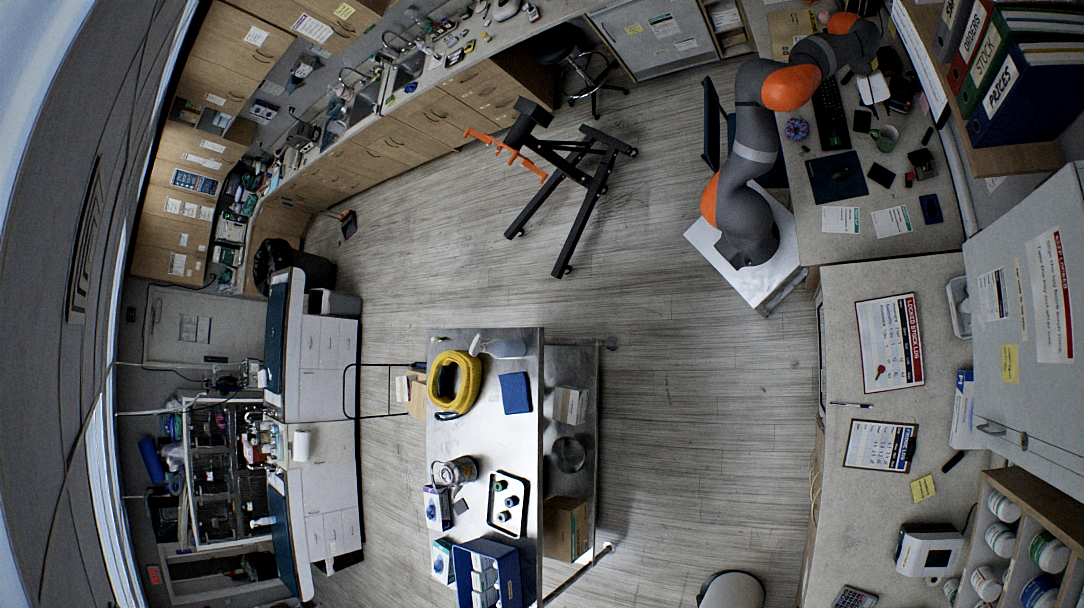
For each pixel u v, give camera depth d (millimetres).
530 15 2081
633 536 2207
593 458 2184
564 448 2295
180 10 1073
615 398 2448
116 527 1365
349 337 3935
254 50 2280
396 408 3609
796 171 1393
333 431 3590
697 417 2150
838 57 870
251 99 3317
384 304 3941
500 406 1806
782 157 1657
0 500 123
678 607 1942
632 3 1876
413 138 3345
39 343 344
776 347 1976
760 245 1356
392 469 3539
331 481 3484
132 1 393
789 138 1405
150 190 3622
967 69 473
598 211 2728
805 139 1383
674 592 1982
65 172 380
